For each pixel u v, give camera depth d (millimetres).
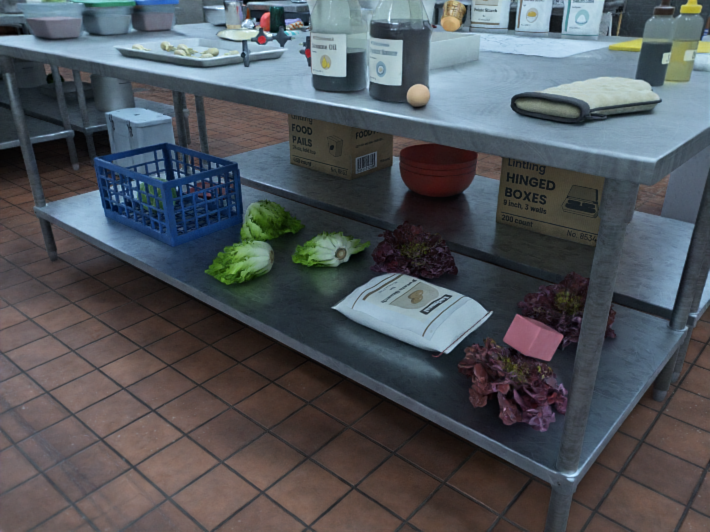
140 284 2510
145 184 2211
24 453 1642
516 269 2129
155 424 1742
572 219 2243
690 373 1962
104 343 2117
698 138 1030
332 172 2994
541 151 990
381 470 1582
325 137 2947
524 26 2437
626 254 2172
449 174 2591
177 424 1742
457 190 2658
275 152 3374
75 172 3876
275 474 1570
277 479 1555
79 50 2018
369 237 2310
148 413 1785
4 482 1551
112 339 2140
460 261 2121
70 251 2802
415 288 1759
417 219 2475
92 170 3915
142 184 2466
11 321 2250
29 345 2108
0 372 1969
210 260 2129
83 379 1933
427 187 2633
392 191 2786
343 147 2891
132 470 1584
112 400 1839
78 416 1775
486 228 2389
